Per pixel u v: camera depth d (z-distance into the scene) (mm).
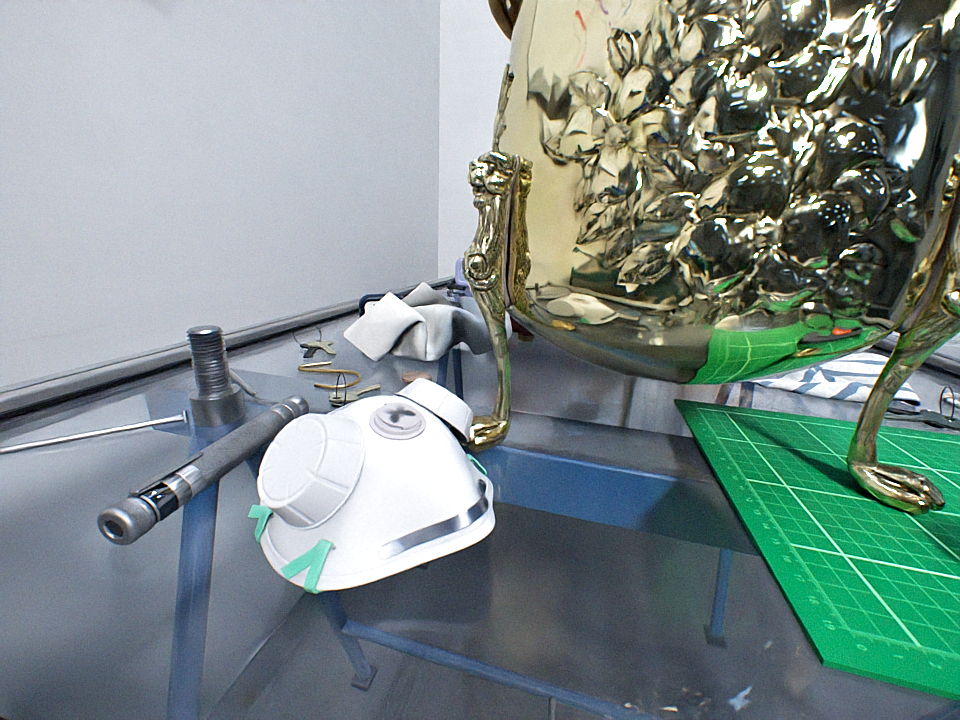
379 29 911
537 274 193
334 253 840
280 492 139
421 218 1261
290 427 156
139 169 461
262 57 609
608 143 155
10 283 367
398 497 144
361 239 936
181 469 180
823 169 131
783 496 202
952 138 140
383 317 361
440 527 140
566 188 171
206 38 521
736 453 243
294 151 696
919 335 183
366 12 855
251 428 220
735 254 141
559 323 196
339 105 802
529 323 220
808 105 129
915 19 125
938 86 130
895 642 128
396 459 148
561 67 168
